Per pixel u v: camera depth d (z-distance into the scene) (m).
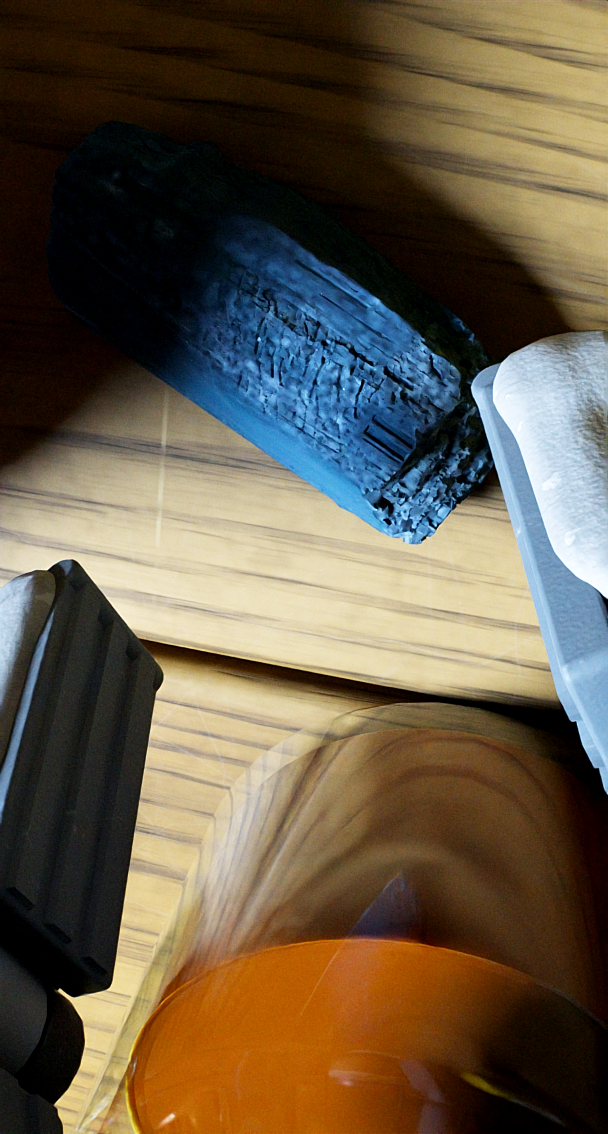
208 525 0.157
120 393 0.152
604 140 0.127
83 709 0.097
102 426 0.154
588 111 0.126
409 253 0.138
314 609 0.159
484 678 0.158
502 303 0.138
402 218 0.136
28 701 0.091
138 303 0.130
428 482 0.134
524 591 0.152
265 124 0.134
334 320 0.124
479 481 0.138
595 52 0.123
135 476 0.156
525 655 0.155
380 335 0.125
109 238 0.124
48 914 0.082
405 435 0.128
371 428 0.128
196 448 0.153
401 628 0.157
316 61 0.130
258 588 0.159
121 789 0.097
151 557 0.161
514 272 0.136
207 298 0.124
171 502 0.157
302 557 0.156
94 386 0.152
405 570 0.154
